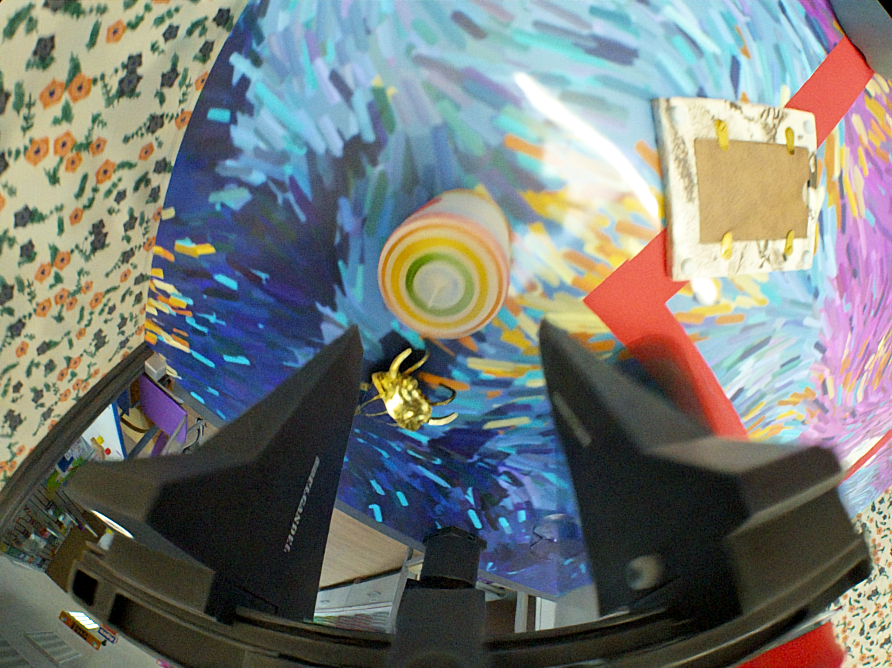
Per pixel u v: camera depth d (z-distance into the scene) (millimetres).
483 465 282
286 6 117
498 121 147
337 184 178
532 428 251
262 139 166
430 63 135
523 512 314
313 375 79
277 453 61
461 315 129
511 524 330
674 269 159
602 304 190
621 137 139
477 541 347
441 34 125
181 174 182
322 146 166
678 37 98
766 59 84
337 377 87
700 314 179
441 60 133
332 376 84
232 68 140
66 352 163
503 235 138
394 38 128
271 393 73
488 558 384
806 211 115
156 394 1037
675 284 173
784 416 204
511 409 244
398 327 223
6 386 101
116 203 146
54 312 134
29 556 1771
